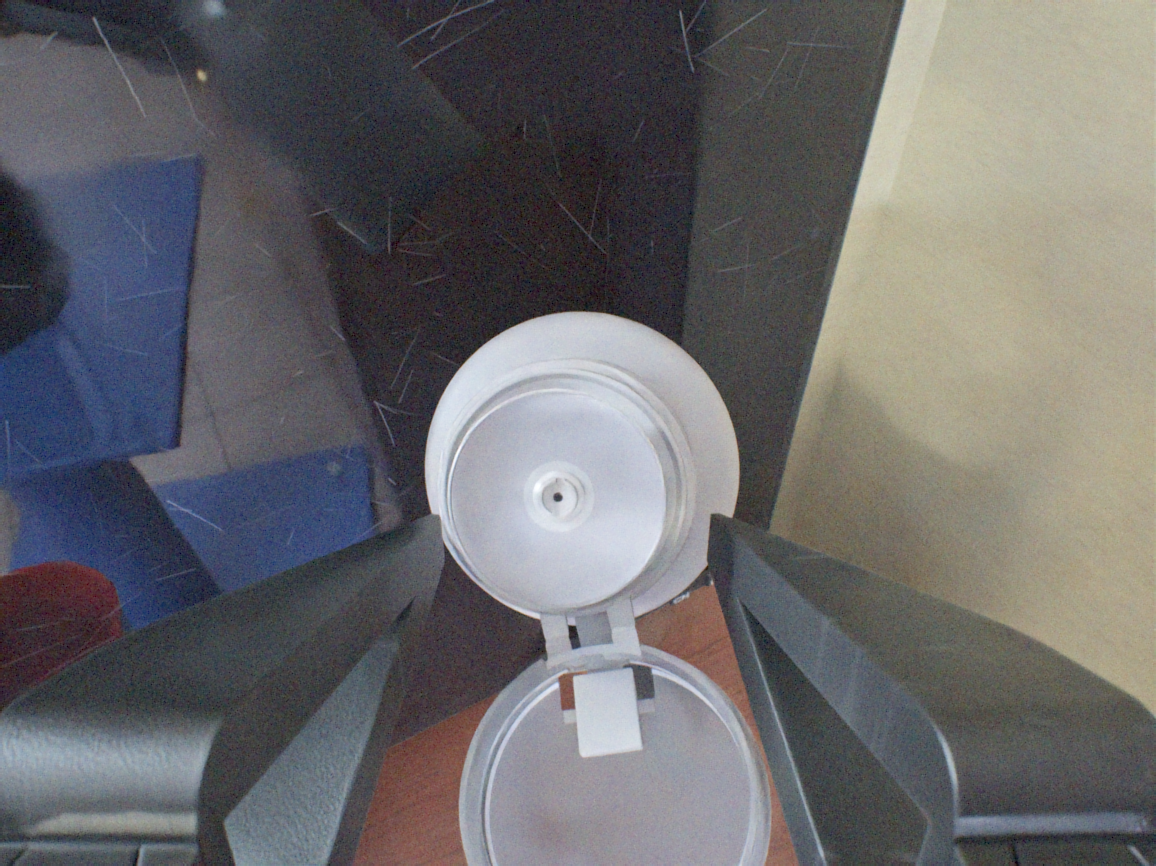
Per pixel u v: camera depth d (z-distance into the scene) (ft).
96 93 0.566
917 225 2.356
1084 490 2.188
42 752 0.225
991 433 2.406
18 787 0.222
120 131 0.589
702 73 0.803
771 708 0.375
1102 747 0.226
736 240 0.992
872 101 0.949
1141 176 1.748
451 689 1.406
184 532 0.873
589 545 0.417
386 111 0.674
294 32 0.601
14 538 0.774
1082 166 1.855
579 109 0.763
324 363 0.814
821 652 0.311
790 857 1.458
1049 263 2.023
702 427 0.488
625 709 0.443
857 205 2.367
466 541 0.415
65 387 0.698
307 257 0.728
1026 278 2.098
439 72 0.674
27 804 0.222
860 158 1.005
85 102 0.566
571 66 0.729
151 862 0.219
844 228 1.084
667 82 0.790
